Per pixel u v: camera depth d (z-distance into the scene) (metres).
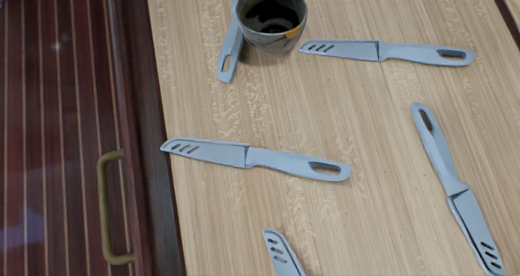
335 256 0.448
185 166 0.484
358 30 0.551
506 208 0.467
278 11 0.527
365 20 0.557
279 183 0.477
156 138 0.496
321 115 0.507
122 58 0.513
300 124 0.503
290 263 0.439
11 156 1.312
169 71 0.528
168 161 0.487
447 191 0.466
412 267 0.444
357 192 0.473
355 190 0.474
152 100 0.514
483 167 0.484
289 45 0.490
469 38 0.547
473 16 0.560
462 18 0.559
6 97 1.385
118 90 0.499
